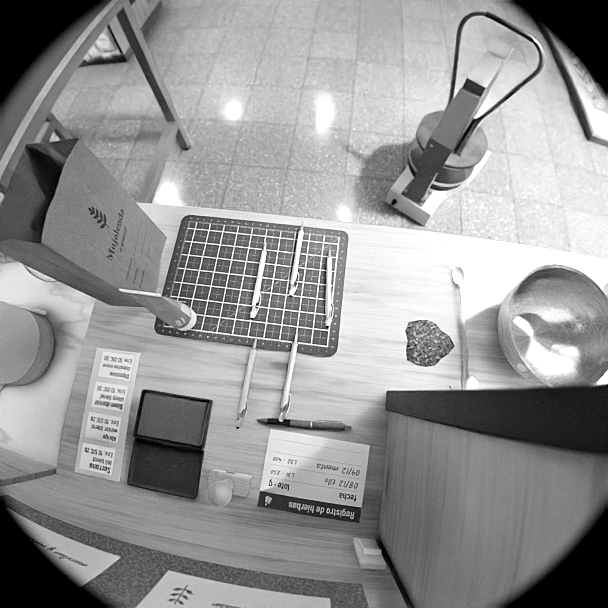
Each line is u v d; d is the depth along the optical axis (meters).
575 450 0.119
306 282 0.524
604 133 1.664
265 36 2.019
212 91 1.872
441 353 0.489
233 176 1.690
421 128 1.377
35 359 0.473
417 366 0.488
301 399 0.477
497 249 0.541
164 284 0.529
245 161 1.716
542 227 1.595
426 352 0.484
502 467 0.178
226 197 1.654
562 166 1.709
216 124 1.794
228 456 0.455
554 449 0.138
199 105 1.841
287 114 1.807
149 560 0.268
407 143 1.742
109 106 1.866
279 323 0.505
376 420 0.467
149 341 0.503
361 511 0.433
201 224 0.555
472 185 1.665
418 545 0.278
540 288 0.491
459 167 1.335
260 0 2.157
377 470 0.448
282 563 0.321
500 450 0.183
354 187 1.663
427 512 0.274
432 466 0.282
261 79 1.894
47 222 0.289
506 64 1.953
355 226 0.555
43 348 0.487
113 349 0.500
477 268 0.531
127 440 0.461
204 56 1.971
